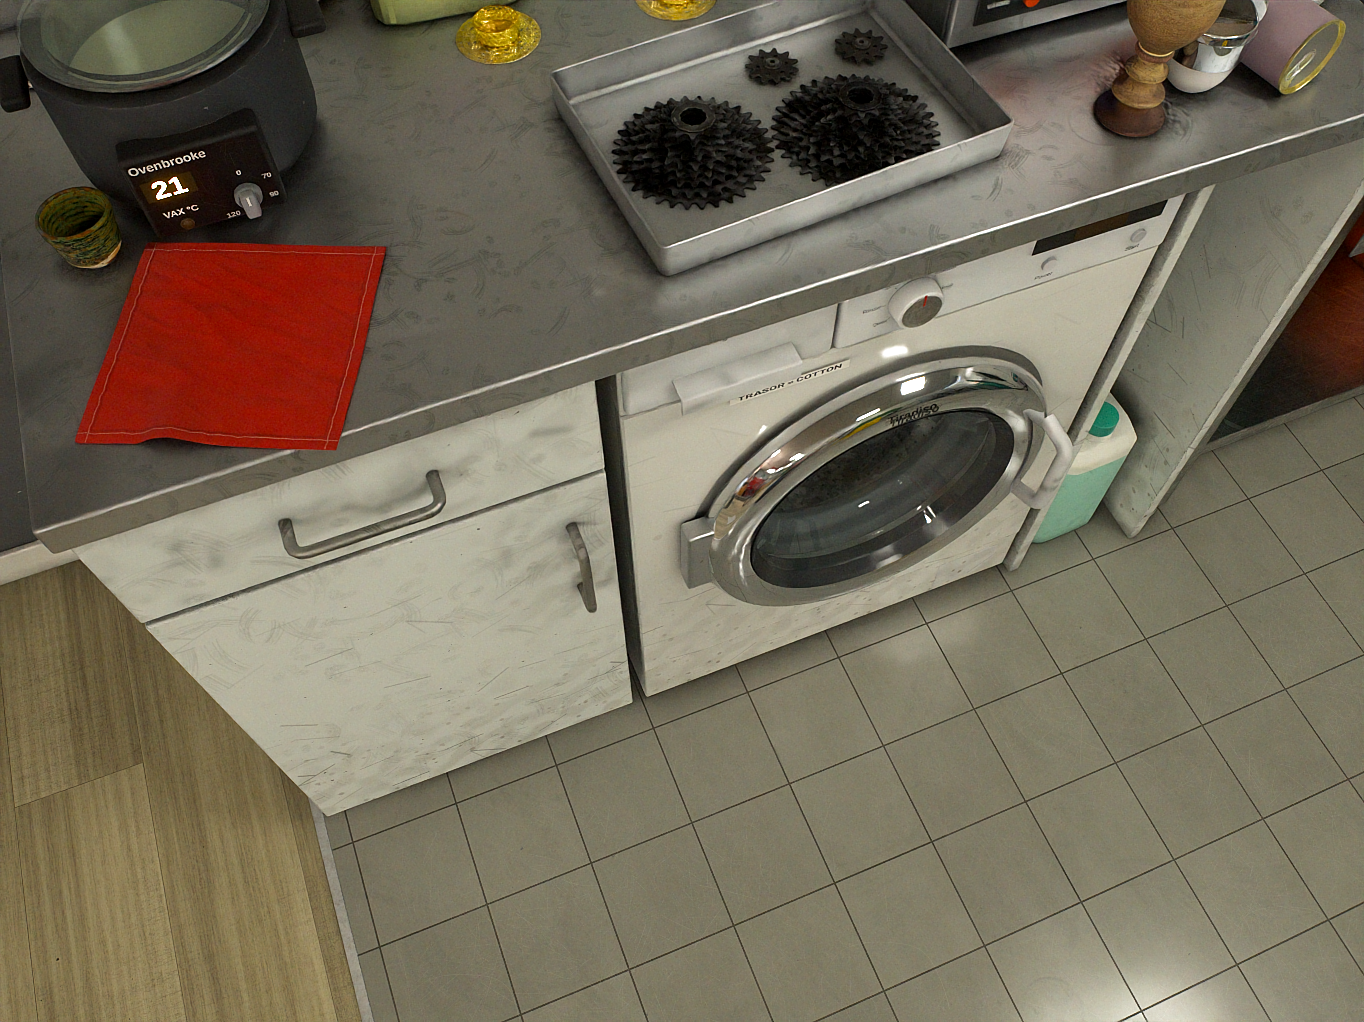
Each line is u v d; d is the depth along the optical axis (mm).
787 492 1225
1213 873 1571
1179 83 1047
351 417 875
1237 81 1071
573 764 1655
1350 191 1206
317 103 1058
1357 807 1616
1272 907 1547
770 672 1728
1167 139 1030
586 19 1119
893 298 1075
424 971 1511
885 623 1768
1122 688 1712
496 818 1615
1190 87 1045
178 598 991
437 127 1040
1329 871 1571
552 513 1112
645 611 1443
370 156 1021
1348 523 1856
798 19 1096
